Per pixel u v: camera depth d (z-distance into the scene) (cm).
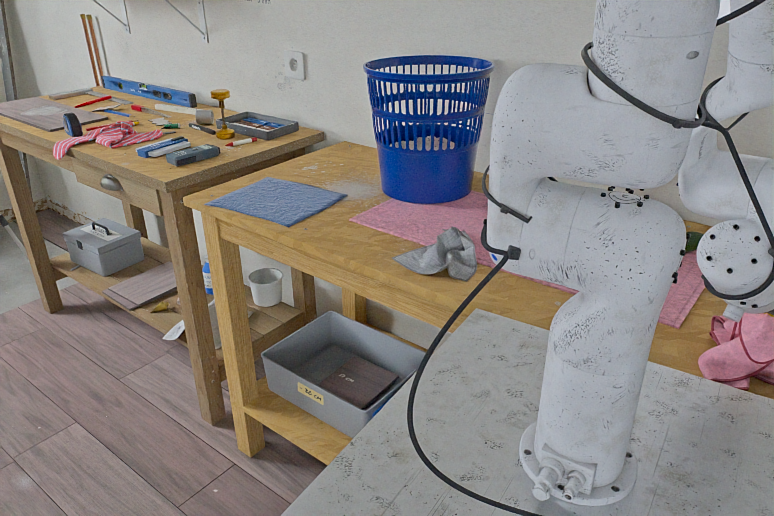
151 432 195.8
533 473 65.1
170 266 246.2
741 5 51.9
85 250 242.6
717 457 68.3
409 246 124.5
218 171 165.4
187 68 228.7
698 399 76.9
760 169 63.4
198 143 183.0
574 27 135.4
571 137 48.4
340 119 189.5
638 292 51.8
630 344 55.2
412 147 152.5
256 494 173.4
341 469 67.1
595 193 54.4
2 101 327.8
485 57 151.4
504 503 62.9
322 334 197.5
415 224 133.0
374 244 125.5
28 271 295.6
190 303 177.0
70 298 270.3
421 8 157.6
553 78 49.5
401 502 63.1
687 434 71.5
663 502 62.9
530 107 49.5
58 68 291.8
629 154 47.1
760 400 76.7
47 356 232.3
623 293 52.3
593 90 47.7
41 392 213.7
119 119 208.8
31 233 243.0
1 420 201.2
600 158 48.1
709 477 65.7
